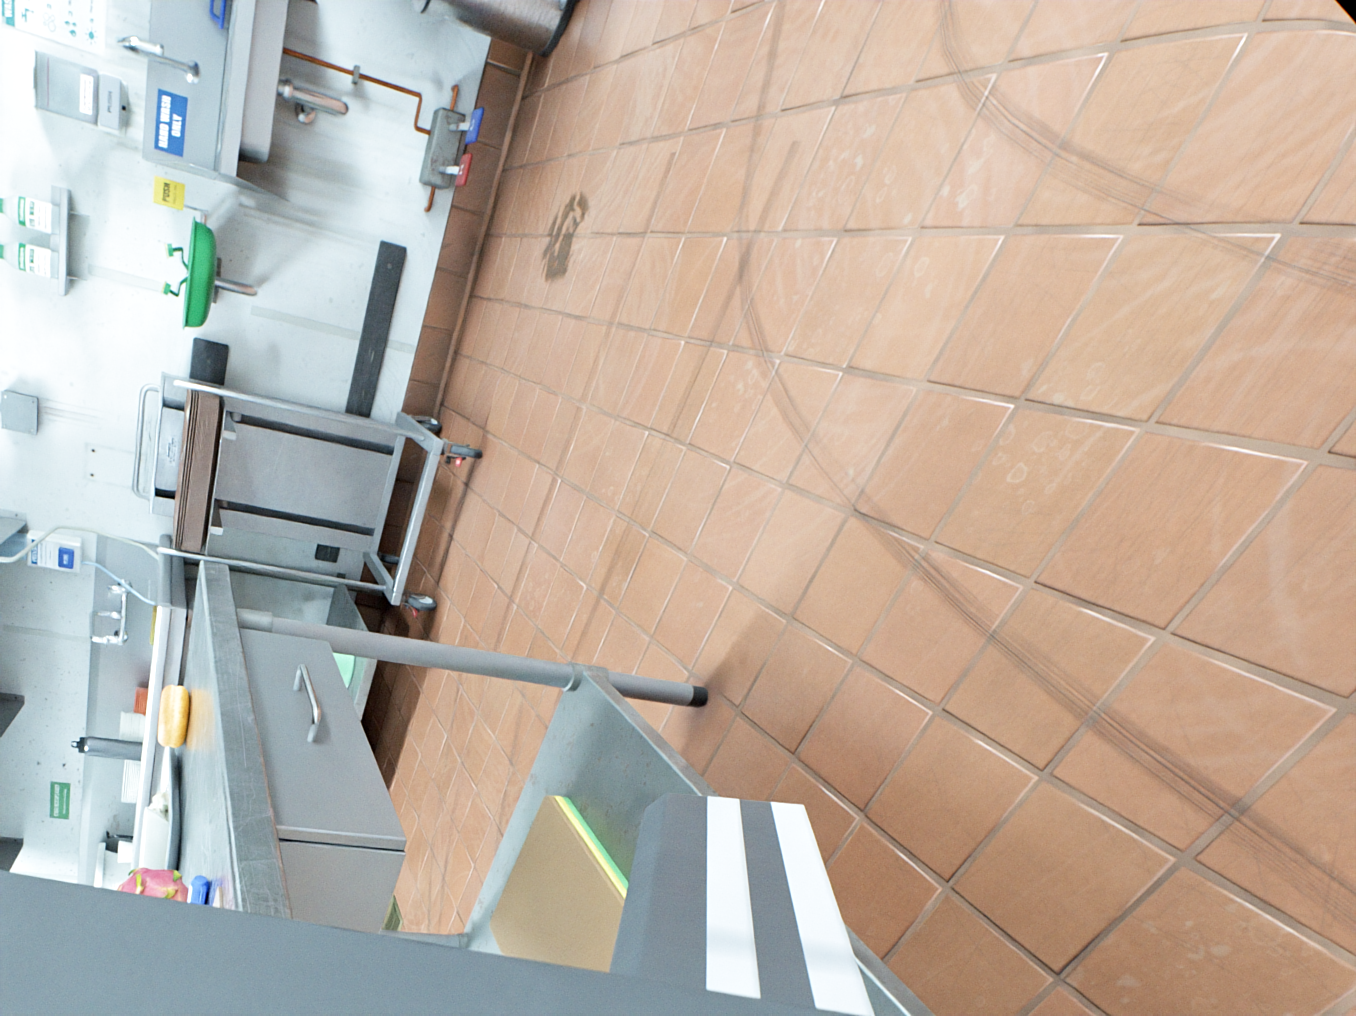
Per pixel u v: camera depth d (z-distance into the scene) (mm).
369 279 2738
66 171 2476
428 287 2774
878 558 1159
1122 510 880
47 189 2494
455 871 2504
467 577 2601
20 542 3007
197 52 2347
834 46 1326
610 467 1847
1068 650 916
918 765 1074
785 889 66
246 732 853
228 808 732
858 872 1147
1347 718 710
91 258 2606
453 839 2543
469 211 2657
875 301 1203
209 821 842
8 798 3738
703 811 84
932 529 1085
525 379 2313
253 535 3187
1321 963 712
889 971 841
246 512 3049
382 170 2573
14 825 3828
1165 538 842
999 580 996
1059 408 951
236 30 2073
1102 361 913
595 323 1967
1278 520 763
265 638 1200
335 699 1078
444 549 2817
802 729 1264
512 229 2483
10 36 2296
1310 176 760
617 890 1207
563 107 2225
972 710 1012
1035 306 987
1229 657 787
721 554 1473
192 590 2920
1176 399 845
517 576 2257
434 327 2838
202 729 1002
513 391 2379
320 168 2550
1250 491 783
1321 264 750
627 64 1929
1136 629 860
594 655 1852
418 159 2570
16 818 3807
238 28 2072
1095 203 936
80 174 2484
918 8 1183
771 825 79
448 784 2615
